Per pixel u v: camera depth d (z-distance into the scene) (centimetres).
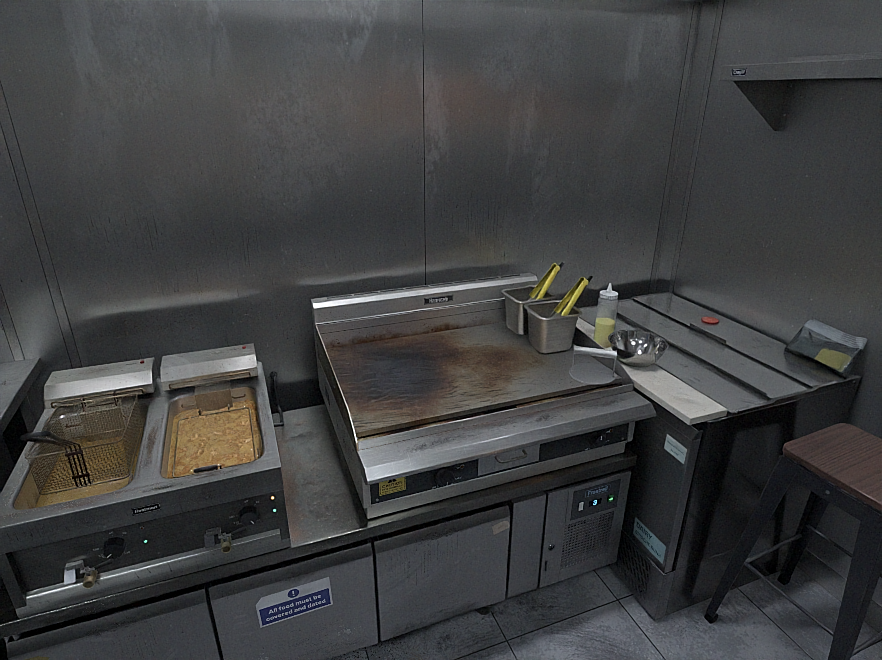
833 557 201.0
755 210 211.1
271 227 192.4
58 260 172.8
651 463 180.5
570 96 214.8
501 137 210.7
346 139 190.6
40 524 117.4
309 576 151.0
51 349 181.4
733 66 177.8
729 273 226.4
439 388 173.7
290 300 204.4
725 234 225.5
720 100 218.9
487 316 220.4
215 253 188.8
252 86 174.4
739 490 180.4
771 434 175.2
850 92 173.9
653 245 257.4
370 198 201.2
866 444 162.8
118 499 122.4
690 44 225.1
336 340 200.6
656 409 175.6
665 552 180.2
